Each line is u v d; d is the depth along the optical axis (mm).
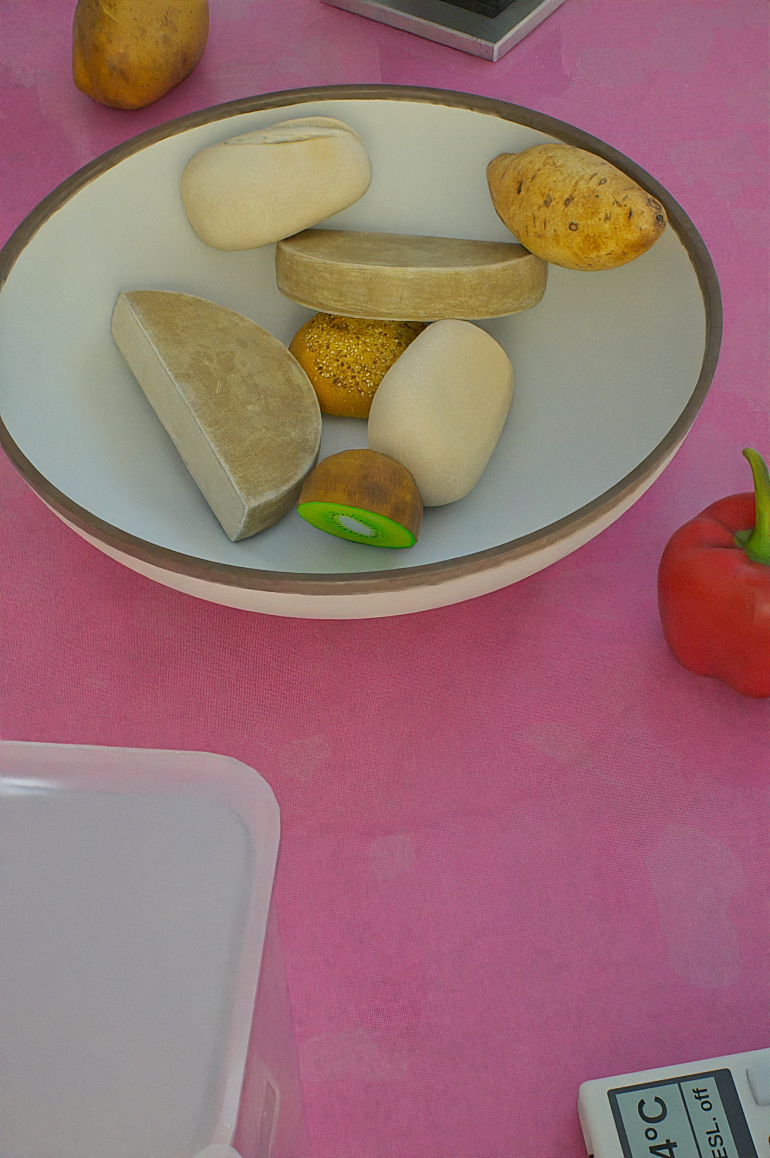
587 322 770
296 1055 573
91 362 758
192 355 733
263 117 800
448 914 607
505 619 698
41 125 952
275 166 754
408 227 819
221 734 664
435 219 816
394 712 668
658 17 1003
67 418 728
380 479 668
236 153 756
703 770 644
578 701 668
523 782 644
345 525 694
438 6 995
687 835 625
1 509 751
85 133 945
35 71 990
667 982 586
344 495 665
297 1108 560
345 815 637
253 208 754
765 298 828
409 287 731
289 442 721
